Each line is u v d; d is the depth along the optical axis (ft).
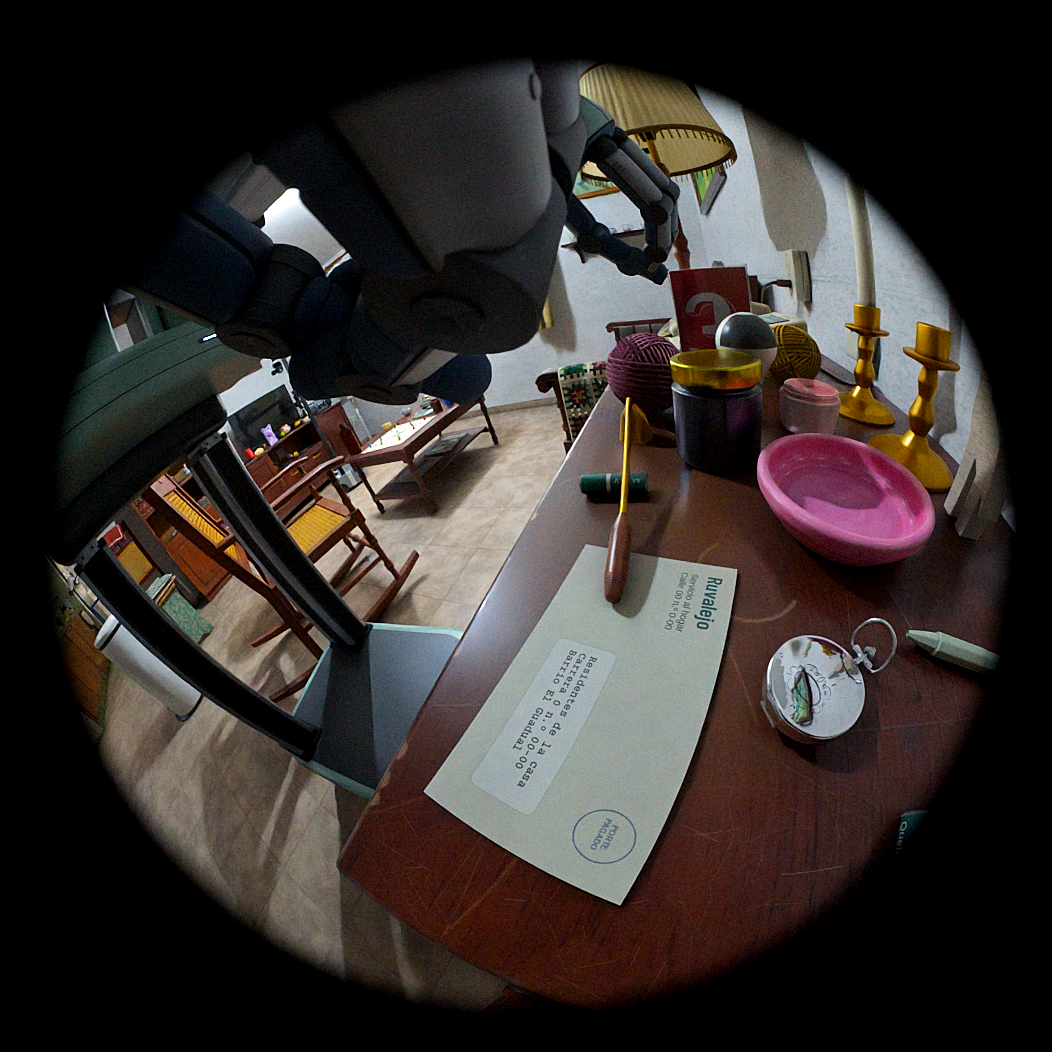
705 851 0.226
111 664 6.141
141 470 1.001
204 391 1.200
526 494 5.720
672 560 0.571
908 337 0.575
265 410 8.020
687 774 0.307
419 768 0.398
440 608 4.171
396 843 0.306
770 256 1.772
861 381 0.701
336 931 1.186
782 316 1.128
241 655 4.466
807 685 0.287
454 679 0.512
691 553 0.576
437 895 0.244
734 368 0.555
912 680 0.239
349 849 0.297
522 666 0.493
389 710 2.203
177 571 6.214
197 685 1.284
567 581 0.606
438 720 0.458
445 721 0.454
